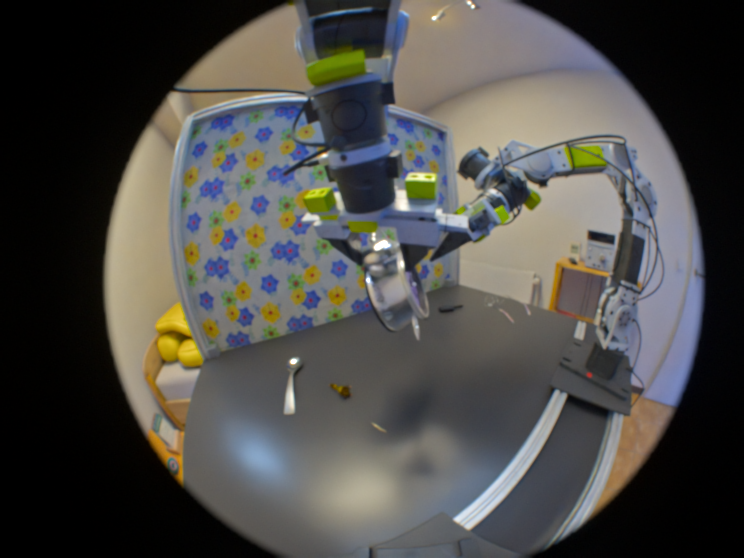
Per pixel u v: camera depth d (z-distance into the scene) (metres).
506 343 0.478
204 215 0.328
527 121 0.922
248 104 0.264
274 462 0.159
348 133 0.112
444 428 0.262
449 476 0.169
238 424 0.204
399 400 0.335
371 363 0.451
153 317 0.415
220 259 0.397
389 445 0.235
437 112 1.566
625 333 0.172
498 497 0.102
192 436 0.101
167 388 0.265
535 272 1.261
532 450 0.156
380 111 0.110
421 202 0.177
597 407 0.179
